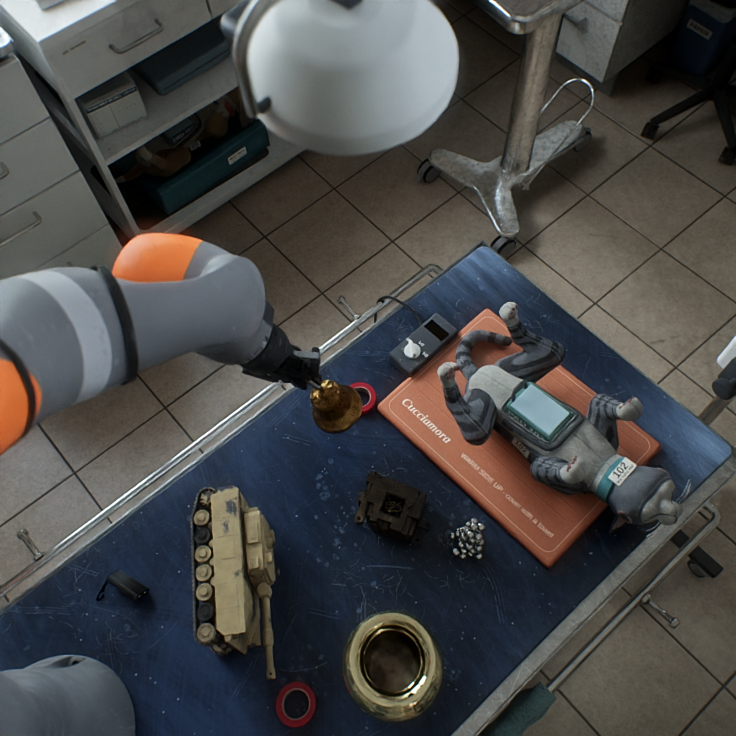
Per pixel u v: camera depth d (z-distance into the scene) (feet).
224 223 8.392
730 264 7.885
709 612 6.353
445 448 4.363
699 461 4.331
